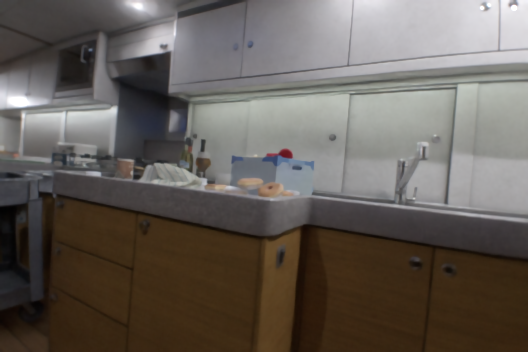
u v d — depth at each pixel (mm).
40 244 1435
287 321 869
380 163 1325
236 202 711
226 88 1519
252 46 1444
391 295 806
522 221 663
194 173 1873
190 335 783
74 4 1778
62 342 1096
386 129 1319
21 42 2435
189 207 785
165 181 1227
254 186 897
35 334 1427
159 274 850
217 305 743
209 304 756
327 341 887
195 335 774
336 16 1241
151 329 857
